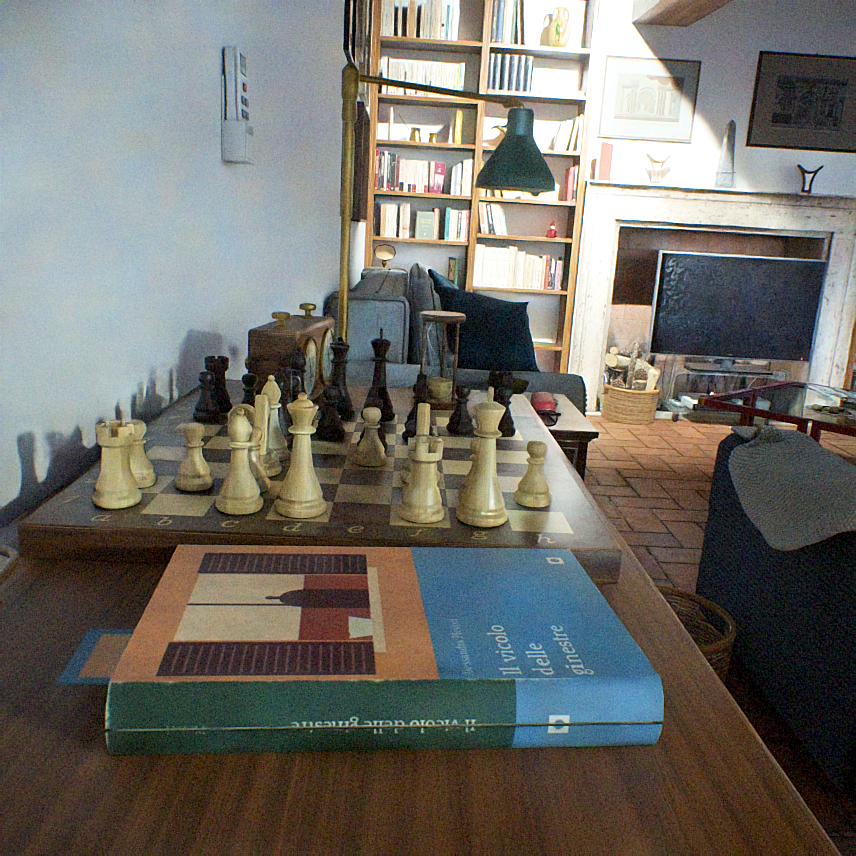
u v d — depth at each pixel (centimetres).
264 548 43.1
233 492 50.3
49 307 58.5
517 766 31.6
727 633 181.3
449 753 32.2
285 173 163.1
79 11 61.1
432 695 31.2
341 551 43.3
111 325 71.0
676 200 457.0
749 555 181.5
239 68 105.9
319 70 210.5
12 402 53.7
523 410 96.6
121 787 29.2
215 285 108.6
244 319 129.2
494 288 463.3
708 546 205.8
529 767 31.6
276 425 62.2
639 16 432.9
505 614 37.2
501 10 429.8
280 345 84.5
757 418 495.3
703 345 467.5
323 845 27.0
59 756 30.6
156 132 80.7
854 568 140.4
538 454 54.7
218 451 64.1
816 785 156.6
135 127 74.6
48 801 28.3
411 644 34.0
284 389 65.4
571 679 32.2
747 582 181.9
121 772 30.0
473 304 265.3
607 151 454.9
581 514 54.3
